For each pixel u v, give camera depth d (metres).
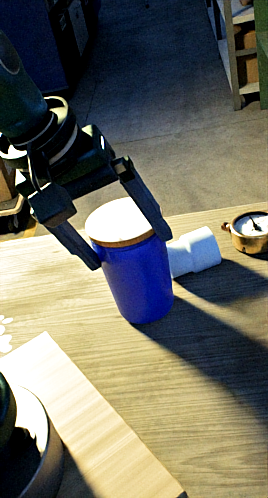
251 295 0.612
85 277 0.704
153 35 4.581
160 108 3.223
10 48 0.371
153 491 0.427
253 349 0.547
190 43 4.169
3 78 0.361
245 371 0.527
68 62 3.598
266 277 0.631
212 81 3.407
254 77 2.909
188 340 0.576
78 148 0.421
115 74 3.934
